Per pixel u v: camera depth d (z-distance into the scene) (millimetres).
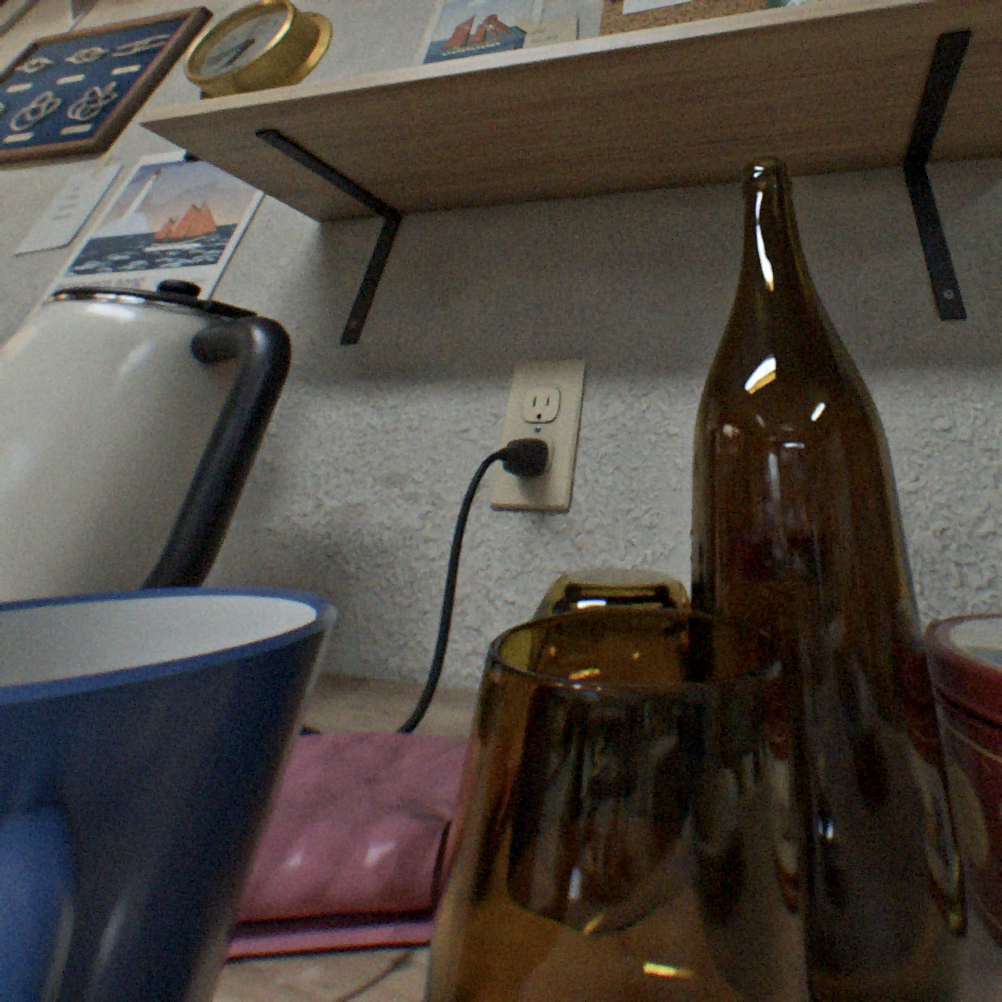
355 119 433
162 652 115
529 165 491
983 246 428
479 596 374
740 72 376
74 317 287
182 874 71
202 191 684
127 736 68
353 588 395
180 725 73
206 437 303
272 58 757
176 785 71
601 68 375
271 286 575
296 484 449
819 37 346
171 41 896
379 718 292
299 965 143
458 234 557
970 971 145
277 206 643
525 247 529
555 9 736
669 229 503
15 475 244
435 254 549
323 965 143
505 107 416
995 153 461
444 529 403
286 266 586
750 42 351
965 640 206
